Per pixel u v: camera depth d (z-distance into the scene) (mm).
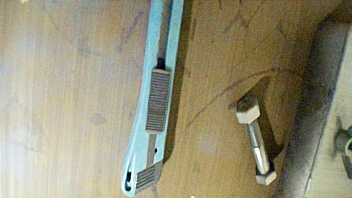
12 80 112
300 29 144
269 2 135
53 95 119
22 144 120
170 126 137
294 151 153
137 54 125
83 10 114
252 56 140
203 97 138
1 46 108
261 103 148
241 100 143
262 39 139
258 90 146
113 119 129
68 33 114
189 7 126
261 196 165
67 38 115
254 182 160
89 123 126
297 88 152
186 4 125
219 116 143
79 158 129
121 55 123
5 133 117
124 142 133
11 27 107
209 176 150
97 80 123
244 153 153
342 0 147
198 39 130
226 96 141
